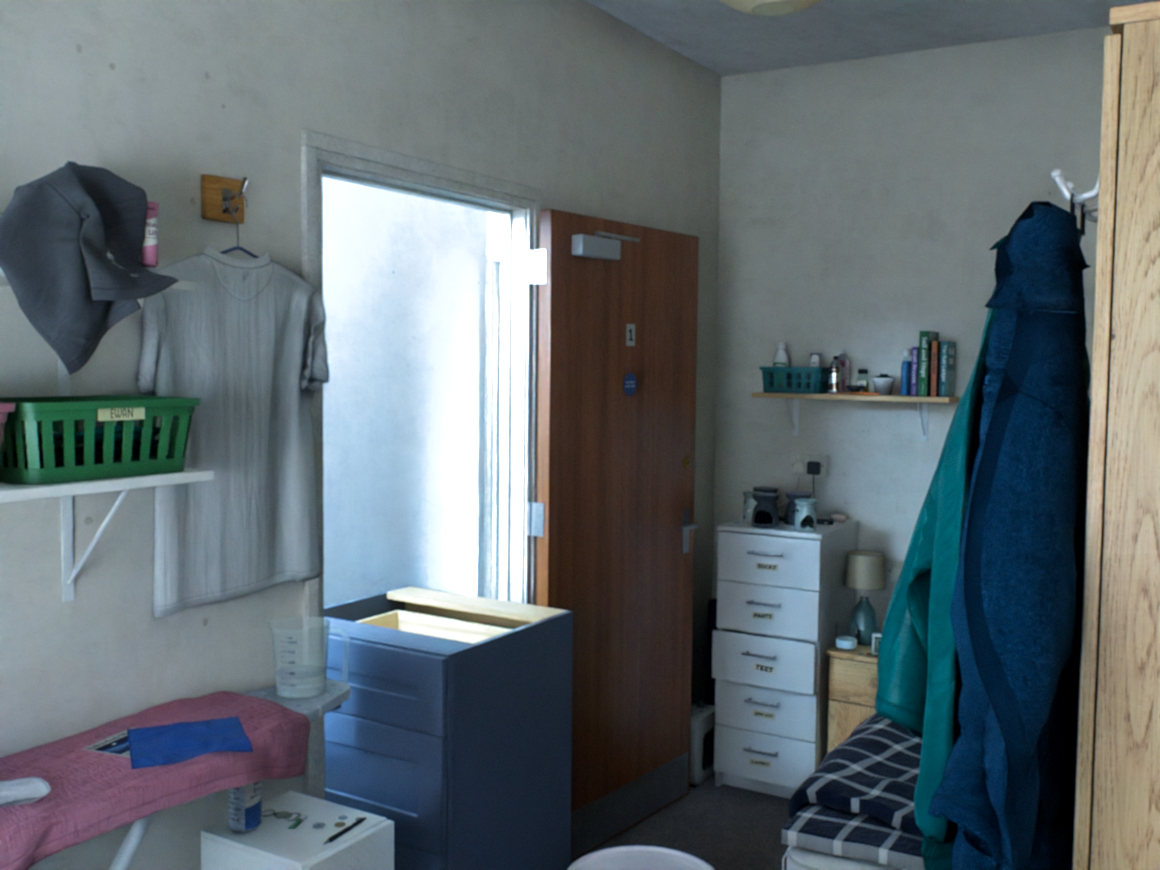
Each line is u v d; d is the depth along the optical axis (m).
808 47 3.995
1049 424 1.190
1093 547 1.190
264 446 2.334
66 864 2.044
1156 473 1.154
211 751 1.905
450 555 4.892
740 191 4.398
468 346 4.944
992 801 1.115
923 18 3.646
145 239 1.954
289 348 2.399
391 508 4.536
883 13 3.599
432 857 2.629
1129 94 1.150
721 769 4.058
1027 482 1.173
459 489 4.929
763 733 3.969
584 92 3.517
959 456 1.327
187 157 2.213
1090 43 3.731
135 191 1.912
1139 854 1.179
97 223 1.799
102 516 2.080
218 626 2.330
